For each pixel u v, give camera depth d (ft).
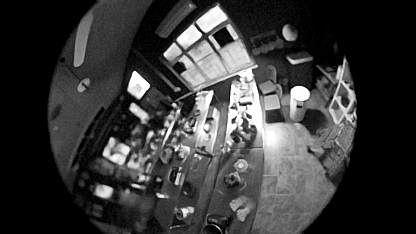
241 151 3.712
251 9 2.859
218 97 10.252
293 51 3.723
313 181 1.854
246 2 2.582
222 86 8.830
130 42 5.998
